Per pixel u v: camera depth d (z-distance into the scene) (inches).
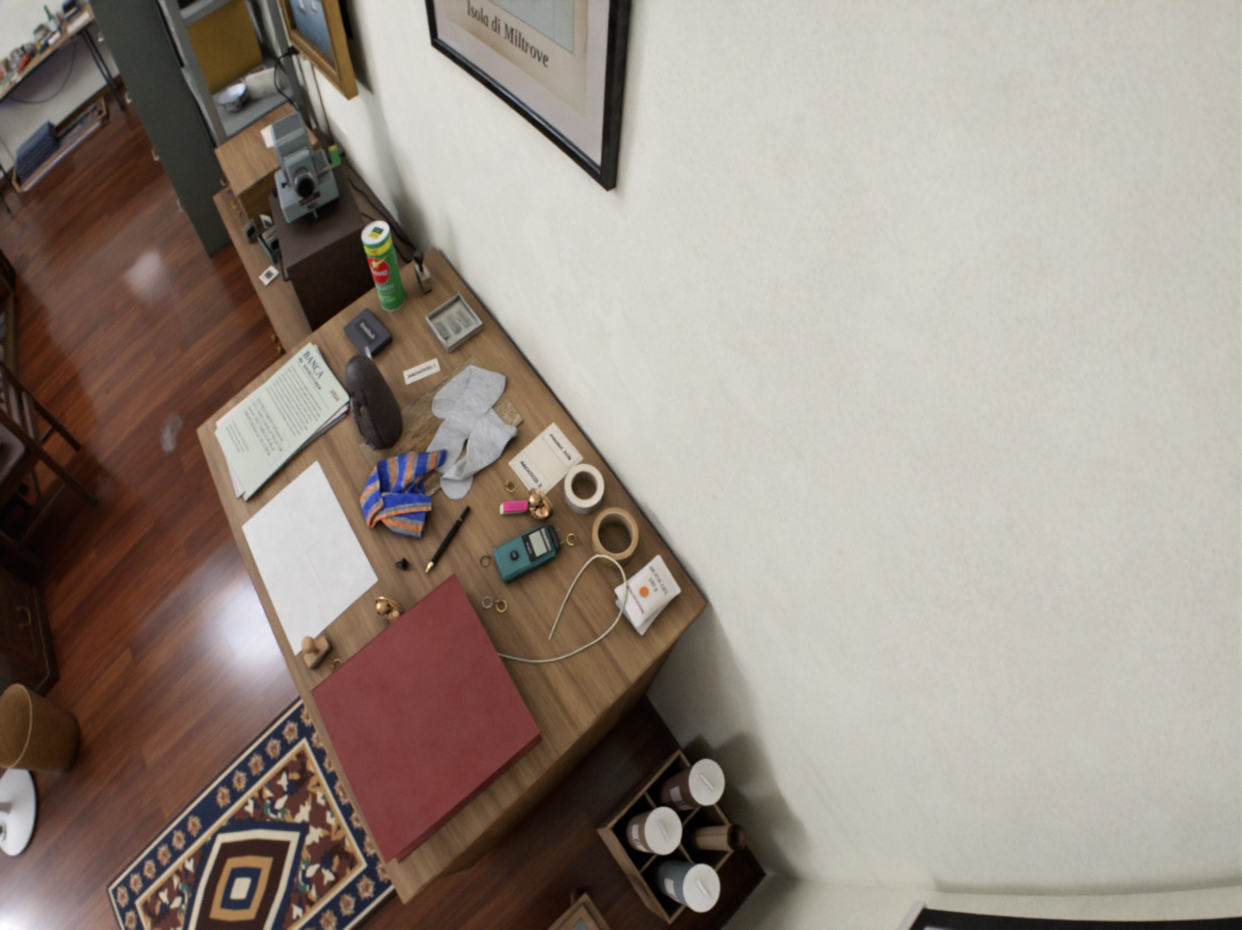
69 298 95.29
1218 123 5.43
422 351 46.99
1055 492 14.28
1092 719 16.02
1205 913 11.86
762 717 43.14
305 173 41.39
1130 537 12.28
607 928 44.65
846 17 12.30
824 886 47.42
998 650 19.35
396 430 42.54
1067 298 11.23
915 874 32.95
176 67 66.93
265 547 40.87
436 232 50.03
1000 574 17.78
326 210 47.60
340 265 48.41
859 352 19.08
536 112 26.91
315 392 44.91
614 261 29.53
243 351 88.90
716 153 19.62
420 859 34.65
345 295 51.34
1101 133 8.23
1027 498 15.38
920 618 22.85
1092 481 12.87
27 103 106.48
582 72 22.29
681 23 17.10
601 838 67.26
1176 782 13.01
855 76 13.25
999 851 24.09
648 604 39.02
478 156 35.44
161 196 105.12
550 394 45.86
